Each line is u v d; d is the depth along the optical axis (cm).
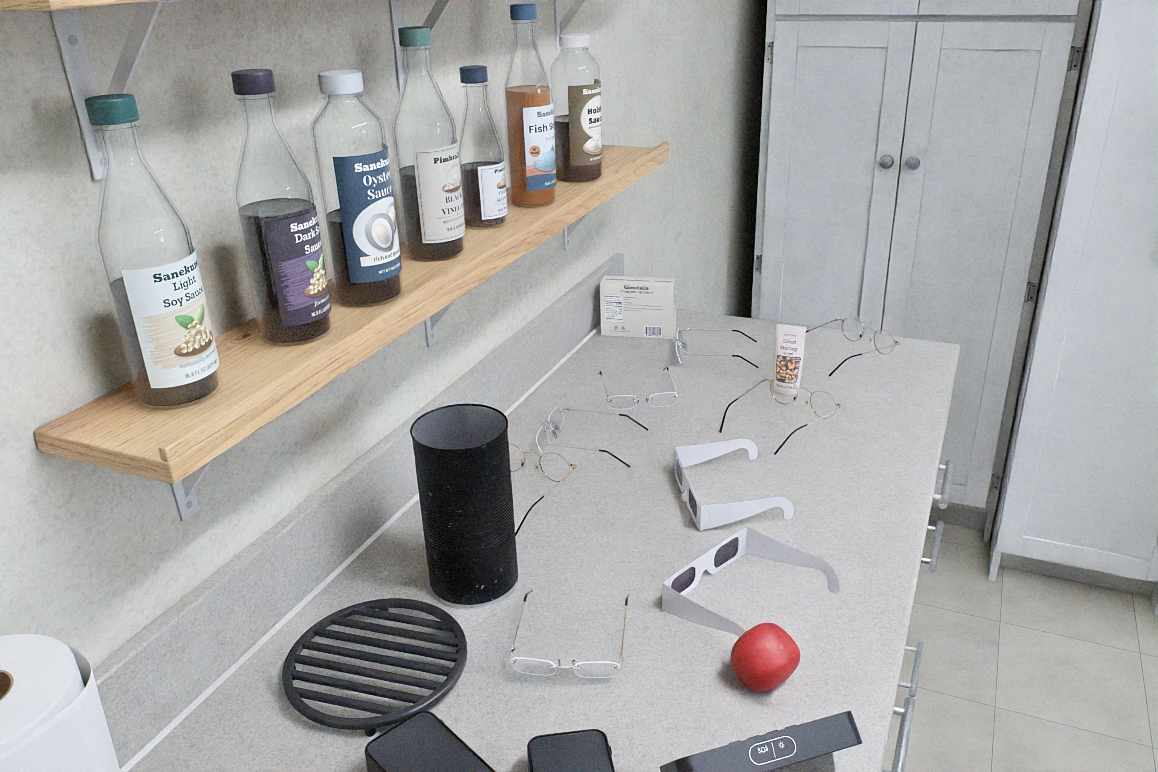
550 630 98.7
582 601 102.8
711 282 248.4
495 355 138.4
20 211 69.0
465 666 94.2
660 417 140.8
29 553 74.0
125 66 69.1
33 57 68.2
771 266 251.1
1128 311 206.5
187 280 71.9
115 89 70.4
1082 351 213.7
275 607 99.7
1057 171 216.2
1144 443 216.6
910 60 217.2
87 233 74.4
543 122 121.5
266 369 81.4
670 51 192.4
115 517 81.1
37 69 68.6
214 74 83.8
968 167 222.4
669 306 164.6
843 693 89.4
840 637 96.4
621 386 150.6
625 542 112.4
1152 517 222.8
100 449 69.8
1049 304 211.7
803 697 89.1
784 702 88.6
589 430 137.8
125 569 83.0
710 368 155.8
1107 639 226.4
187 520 88.9
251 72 77.3
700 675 92.1
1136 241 200.2
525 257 145.9
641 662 94.0
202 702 90.8
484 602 102.0
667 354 161.4
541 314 152.7
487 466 95.6
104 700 80.5
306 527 102.5
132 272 69.3
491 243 112.4
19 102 67.7
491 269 106.9
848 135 230.3
